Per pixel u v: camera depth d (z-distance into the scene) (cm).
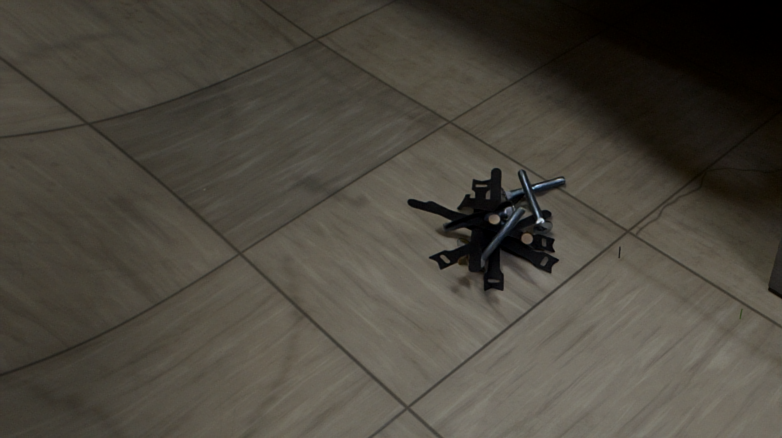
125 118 78.4
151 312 63.0
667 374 57.5
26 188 71.5
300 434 55.3
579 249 65.8
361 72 83.8
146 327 62.0
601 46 85.3
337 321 61.7
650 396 56.4
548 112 77.8
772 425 54.5
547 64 83.3
